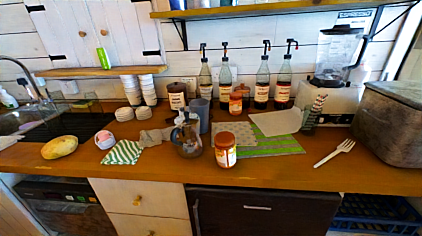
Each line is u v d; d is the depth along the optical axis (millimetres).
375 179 493
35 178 843
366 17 803
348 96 704
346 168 536
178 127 541
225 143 503
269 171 543
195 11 669
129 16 914
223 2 708
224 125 795
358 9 795
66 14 947
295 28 860
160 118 917
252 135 711
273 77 986
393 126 508
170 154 645
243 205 563
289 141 668
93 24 962
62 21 970
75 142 687
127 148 680
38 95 1117
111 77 1109
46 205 819
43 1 930
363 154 586
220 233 657
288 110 913
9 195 803
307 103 763
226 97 923
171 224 742
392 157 517
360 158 570
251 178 523
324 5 618
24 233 967
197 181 557
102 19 937
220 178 538
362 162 554
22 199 851
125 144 693
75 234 1003
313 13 822
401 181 482
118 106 1104
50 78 1167
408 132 472
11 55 1120
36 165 634
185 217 704
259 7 638
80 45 1021
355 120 663
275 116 862
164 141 724
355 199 856
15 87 1237
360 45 859
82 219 870
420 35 1479
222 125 796
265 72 978
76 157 662
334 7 748
